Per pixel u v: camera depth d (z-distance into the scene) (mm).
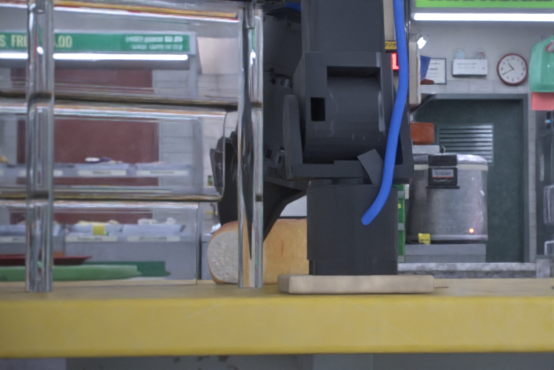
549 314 959
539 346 959
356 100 1034
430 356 1253
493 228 13062
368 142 1036
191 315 942
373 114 1033
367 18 1053
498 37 12932
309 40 1050
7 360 6638
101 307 938
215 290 1127
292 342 946
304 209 7406
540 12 6834
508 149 13079
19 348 933
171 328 941
